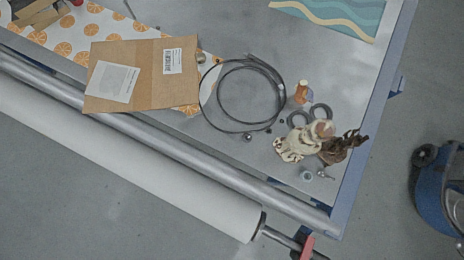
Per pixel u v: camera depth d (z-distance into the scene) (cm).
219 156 143.8
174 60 55.5
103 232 132.0
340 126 51.1
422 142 145.2
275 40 57.5
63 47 57.3
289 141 39.2
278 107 51.9
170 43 57.0
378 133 147.1
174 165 69.1
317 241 129.7
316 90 53.6
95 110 52.0
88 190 138.6
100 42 57.2
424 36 167.3
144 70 54.9
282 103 52.7
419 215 133.1
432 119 149.4
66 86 54.7
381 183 138.3
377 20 58.8
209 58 56.1
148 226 132.7
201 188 65.6
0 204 136.8
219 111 52.3
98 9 60.5
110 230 132.2
